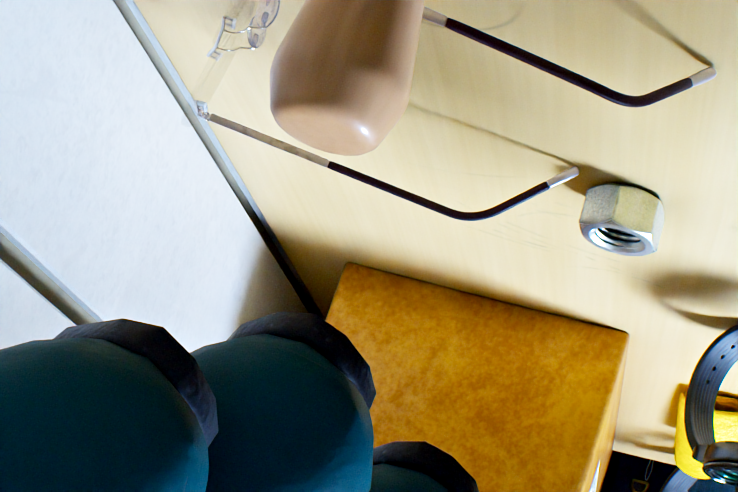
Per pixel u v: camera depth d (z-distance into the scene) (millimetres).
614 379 586
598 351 594
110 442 50
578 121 421
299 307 738
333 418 65
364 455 66
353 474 66
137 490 50
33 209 444
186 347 596
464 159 486
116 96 481
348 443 66
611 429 695
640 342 602
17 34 411
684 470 703
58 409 50
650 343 598
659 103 387
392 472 80
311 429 65
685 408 526
